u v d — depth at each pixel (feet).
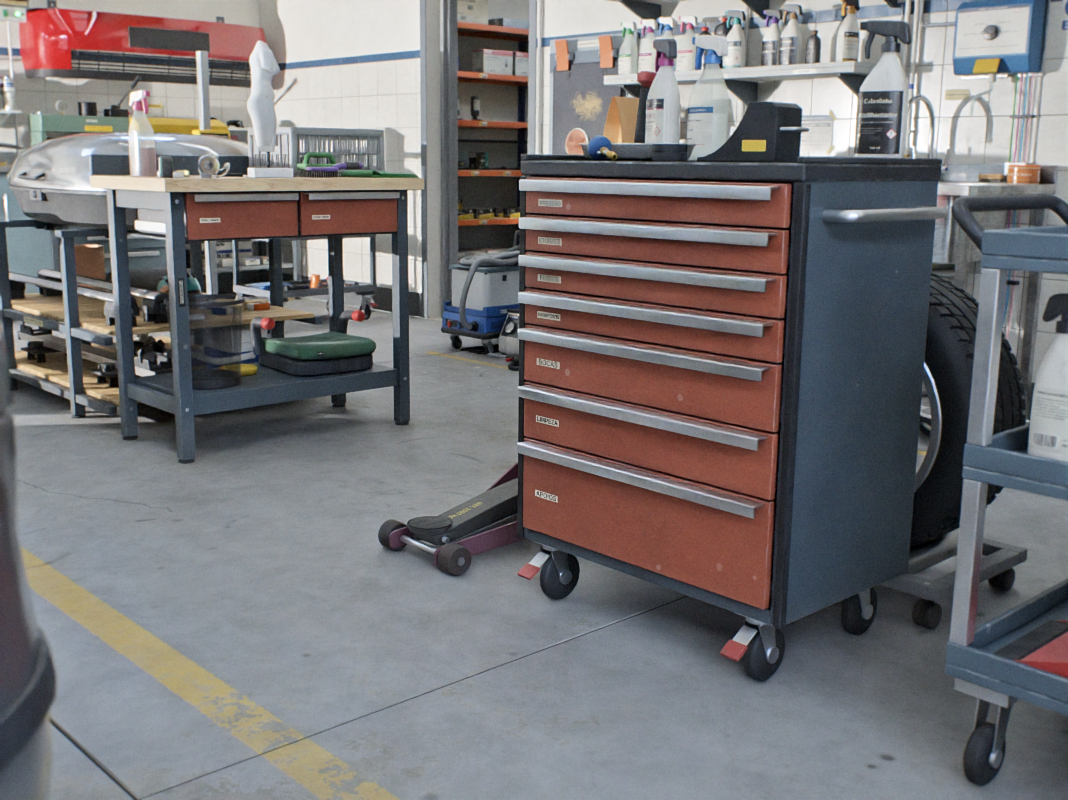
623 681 7.312
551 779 6.147
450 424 14.323
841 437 7.137
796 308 6.590
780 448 6.818
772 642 7.272
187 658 7.575
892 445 7.569
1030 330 14.455
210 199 11.962
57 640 7.832
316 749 6.430
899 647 7.873
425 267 23.556
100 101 24.787
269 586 8.860
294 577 9.055
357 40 24.295
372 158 14.082
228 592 8.728
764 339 6.738
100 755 6.340
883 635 8.071
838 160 6.640
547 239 7.949
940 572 9.328
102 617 8.230
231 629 8.047
